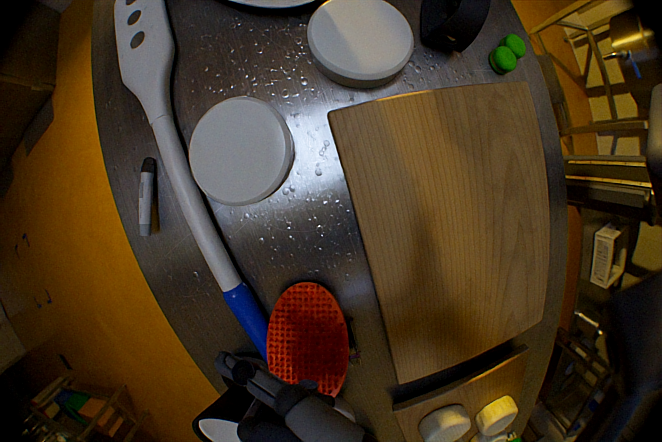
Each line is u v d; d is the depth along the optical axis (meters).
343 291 0.272
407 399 0.321
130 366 1.394
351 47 0.189
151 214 0.233
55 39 0.730
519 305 0.254
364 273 0.268
